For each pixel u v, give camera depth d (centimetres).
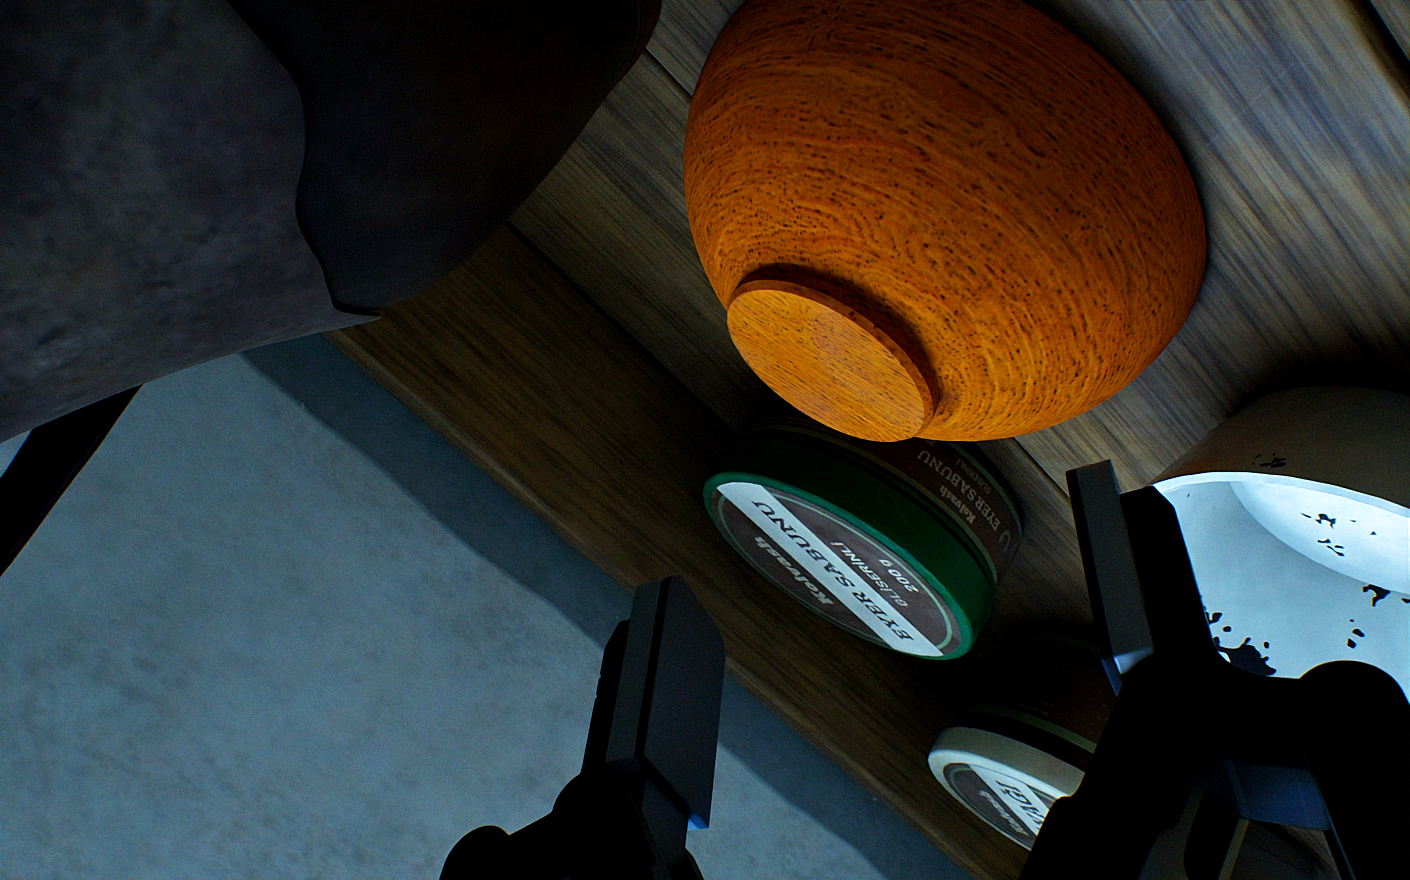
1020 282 21.0
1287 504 27.4
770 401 37.5
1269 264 22.3
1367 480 20.7
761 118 22.1
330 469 39.6
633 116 30.6
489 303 39.4
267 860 37.6
